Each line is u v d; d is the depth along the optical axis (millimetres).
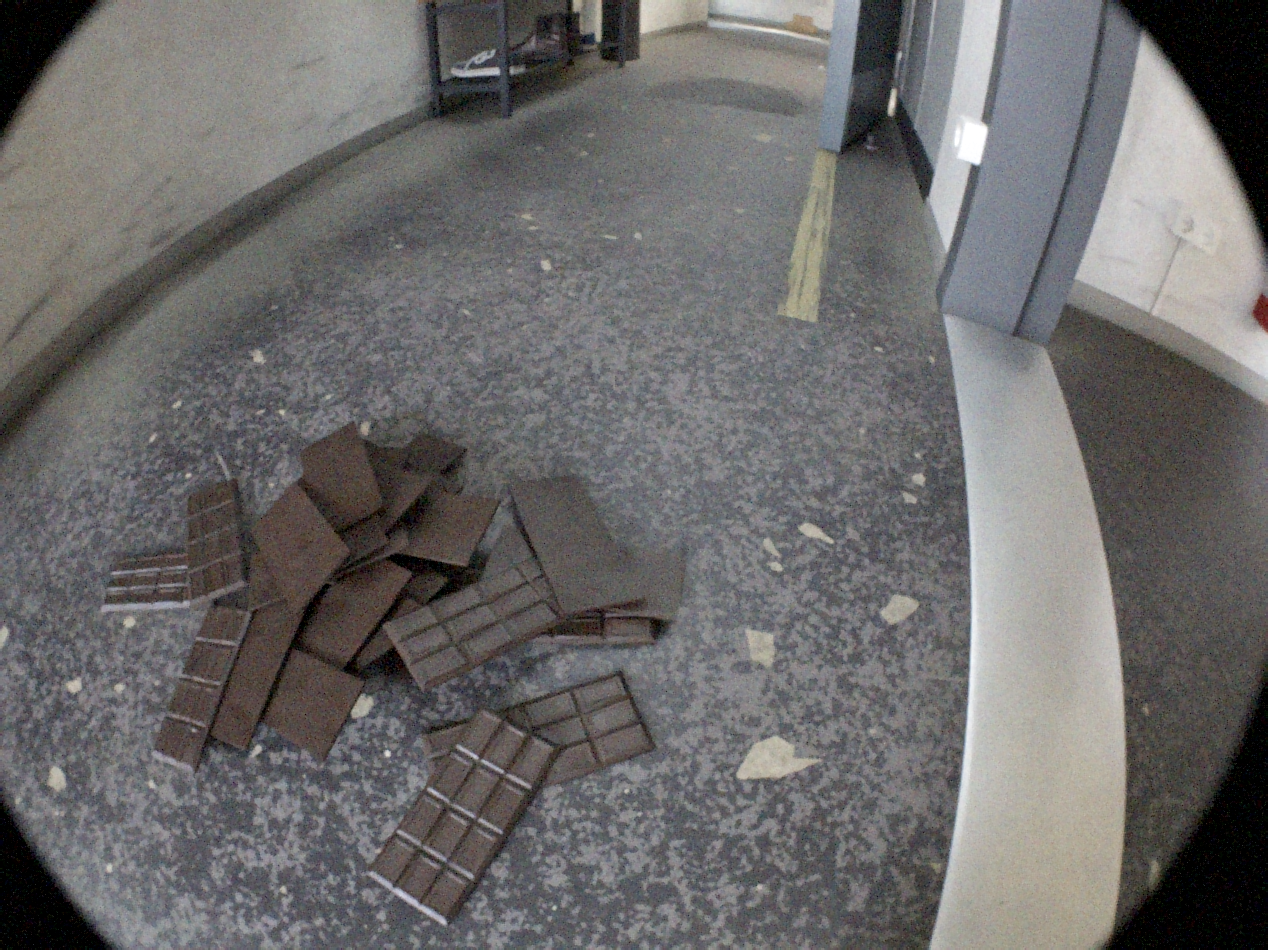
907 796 401
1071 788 375
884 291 940
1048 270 777
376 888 353
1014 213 734
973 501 616
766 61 2872
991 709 444
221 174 1084
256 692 431
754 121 1713
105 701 424
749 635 515
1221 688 404
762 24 5378
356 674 456
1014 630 498
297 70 1156
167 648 476
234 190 1142
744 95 2020
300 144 1283
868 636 509
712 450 671
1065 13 476
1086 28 474
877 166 1468
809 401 732
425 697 470
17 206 611
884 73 1728
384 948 318
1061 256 750
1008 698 449
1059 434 699
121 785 368
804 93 2189
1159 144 663
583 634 504
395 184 1283
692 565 567
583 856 383
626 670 493
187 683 443
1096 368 829
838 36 1261
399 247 1030
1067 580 534
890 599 535
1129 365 849
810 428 698
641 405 721
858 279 963
